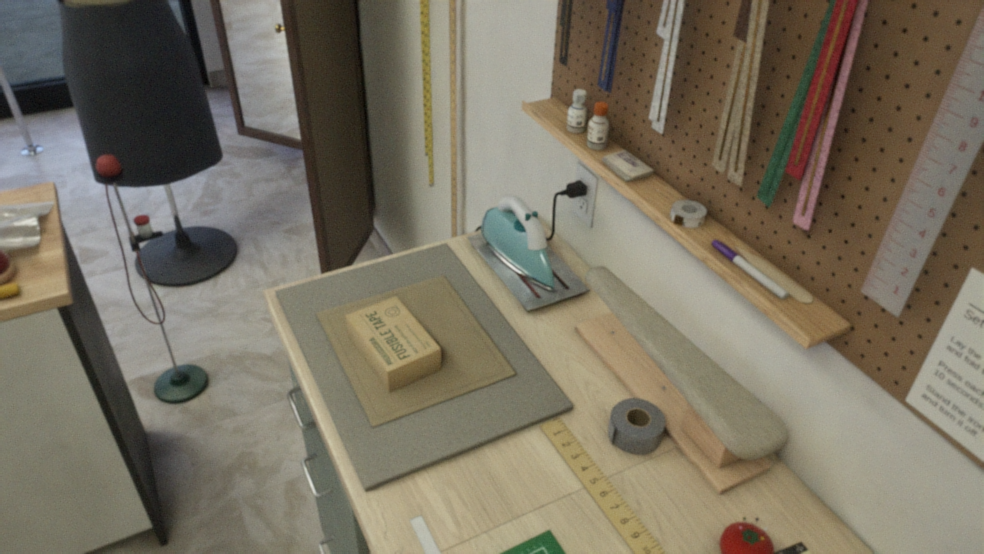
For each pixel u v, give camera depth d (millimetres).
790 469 1174
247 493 2157
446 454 1154
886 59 818
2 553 1789
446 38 1904
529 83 1583
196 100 2592
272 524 2081
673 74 1132
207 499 2139
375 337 1277
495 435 1184
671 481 1138
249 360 2570
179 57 2480
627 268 1436
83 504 1818
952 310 828
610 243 1467
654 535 1066
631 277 1432
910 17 782
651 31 1151
